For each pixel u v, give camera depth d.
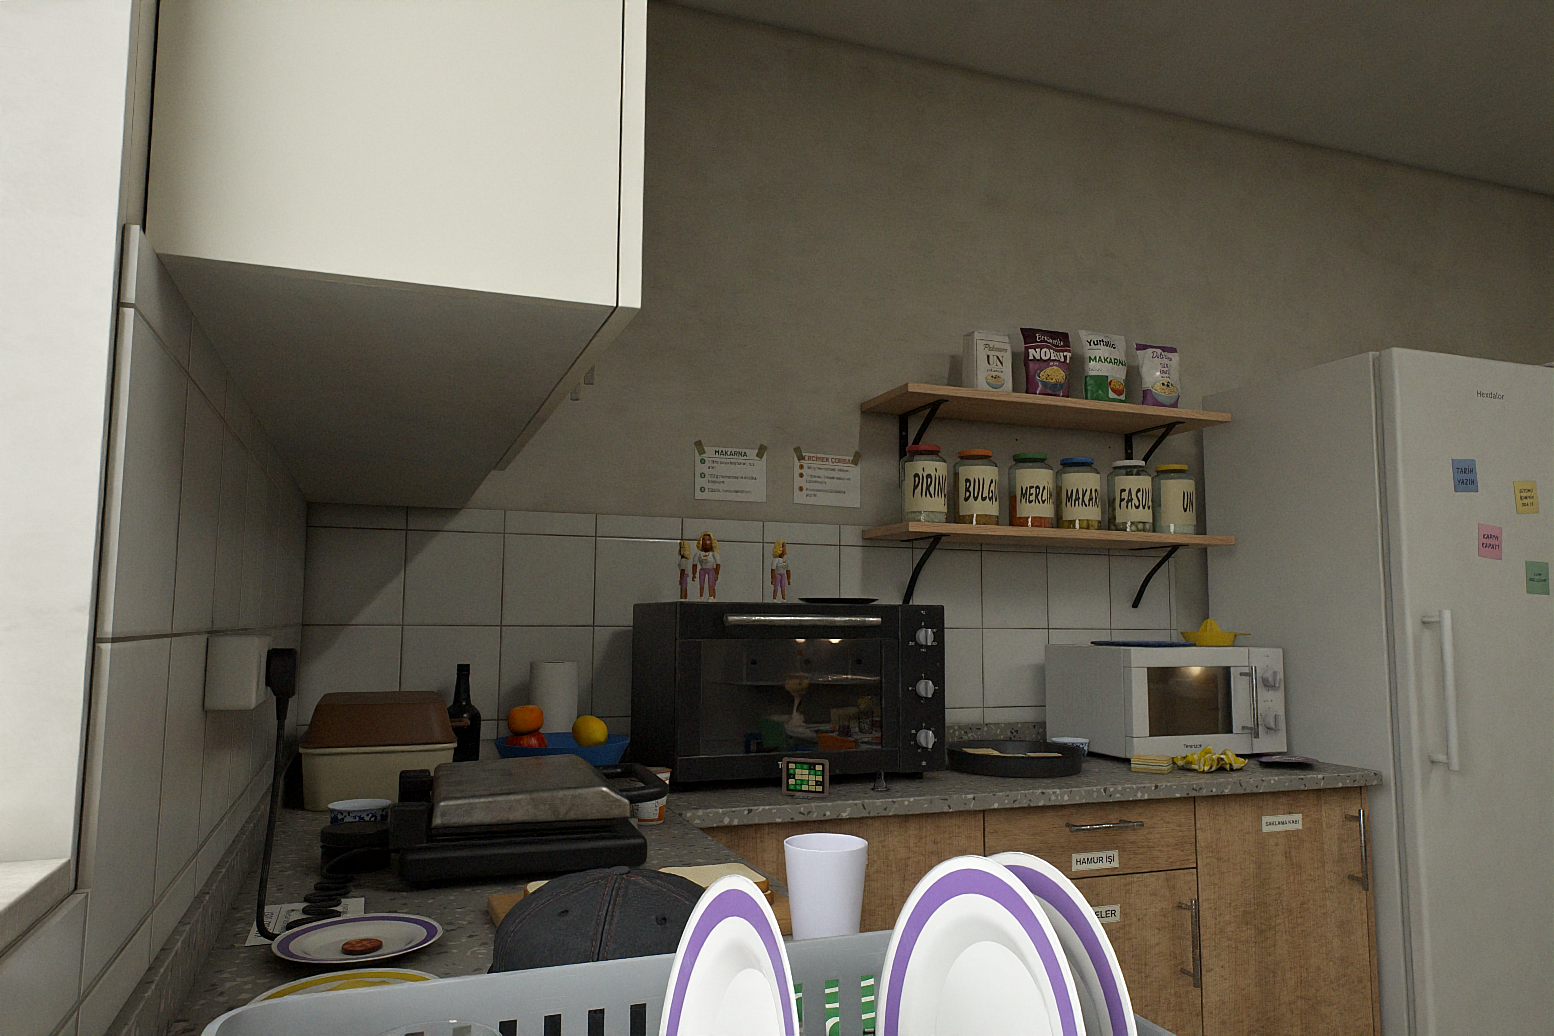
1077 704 2.501
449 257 0.745
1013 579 2.702
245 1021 0.538
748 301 2.517
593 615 2.308
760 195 2.554
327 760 1.699
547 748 1.739
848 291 2.616
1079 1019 0.447
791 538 2.492
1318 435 2.535
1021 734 2.656
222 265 0.702
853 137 2.661
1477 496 2.405
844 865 0.949
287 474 1.648
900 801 1.859
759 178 2.557
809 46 2.639
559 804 1.250
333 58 0.729
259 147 0.707
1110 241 2.923
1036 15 2.554
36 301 0.601
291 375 1.018
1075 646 2.518
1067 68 2.796
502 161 0.764
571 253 0.777
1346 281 3.233
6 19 0.609
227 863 1.081
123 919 0.673
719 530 2.430
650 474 2.392
